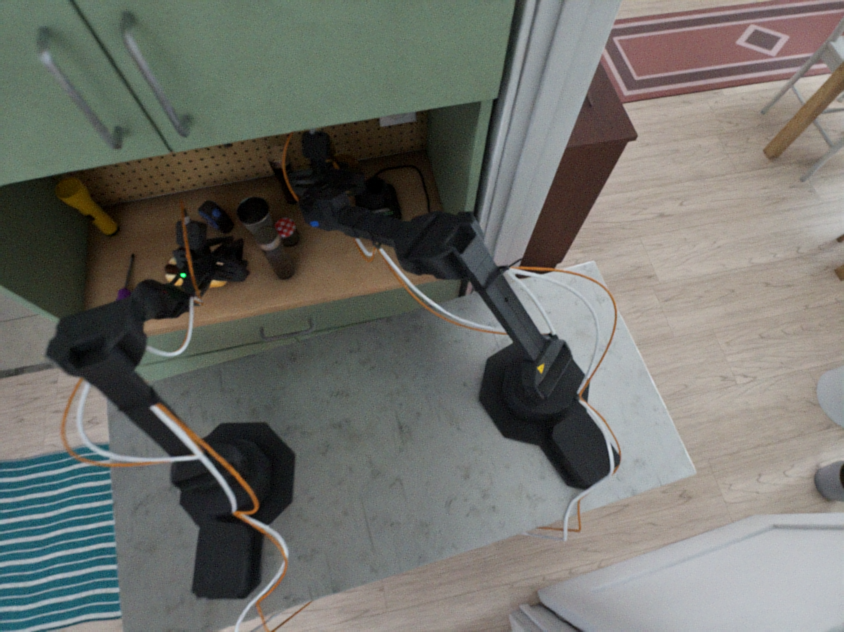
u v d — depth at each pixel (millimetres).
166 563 825
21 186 924
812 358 1938
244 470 784
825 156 2120
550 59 601
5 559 1669
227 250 952
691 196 2239
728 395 1883
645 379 943
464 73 599
